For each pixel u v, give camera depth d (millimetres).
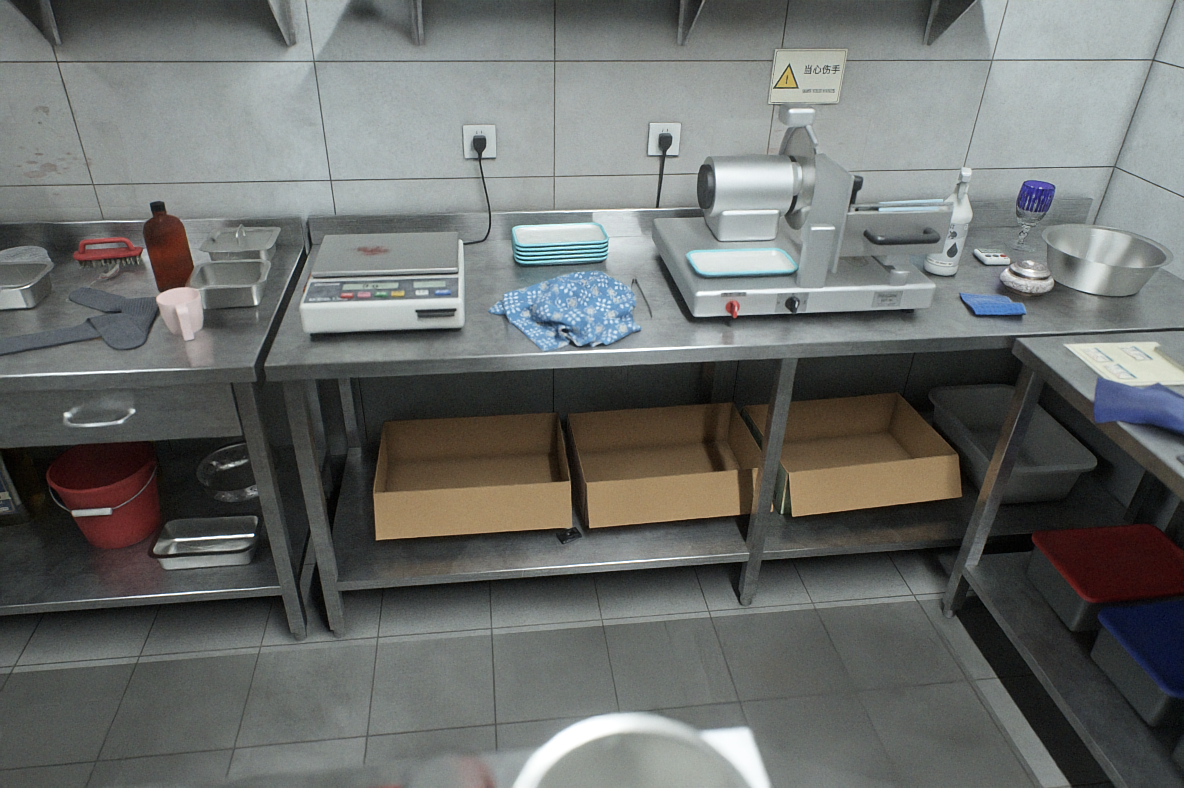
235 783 927
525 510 2198
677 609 2302
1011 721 2013
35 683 2050
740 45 2162
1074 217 2520
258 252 2085
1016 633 1989
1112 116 2391
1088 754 1940
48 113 2047
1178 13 2228
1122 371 1751
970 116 2339
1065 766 1913
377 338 1824
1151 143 2337
